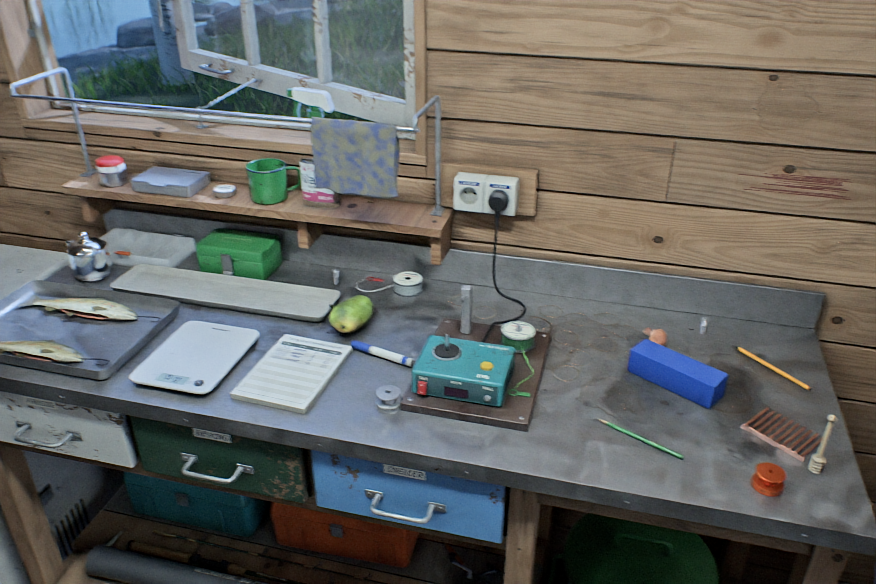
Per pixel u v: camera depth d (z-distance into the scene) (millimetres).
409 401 1333
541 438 1275
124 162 1848
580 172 1563
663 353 1407
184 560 1868
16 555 1874
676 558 1604
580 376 1430
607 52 1434
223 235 1792
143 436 1417
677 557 1607
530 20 1441
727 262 1576
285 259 1843
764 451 1249
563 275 1669
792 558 1914
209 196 1716
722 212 1527
